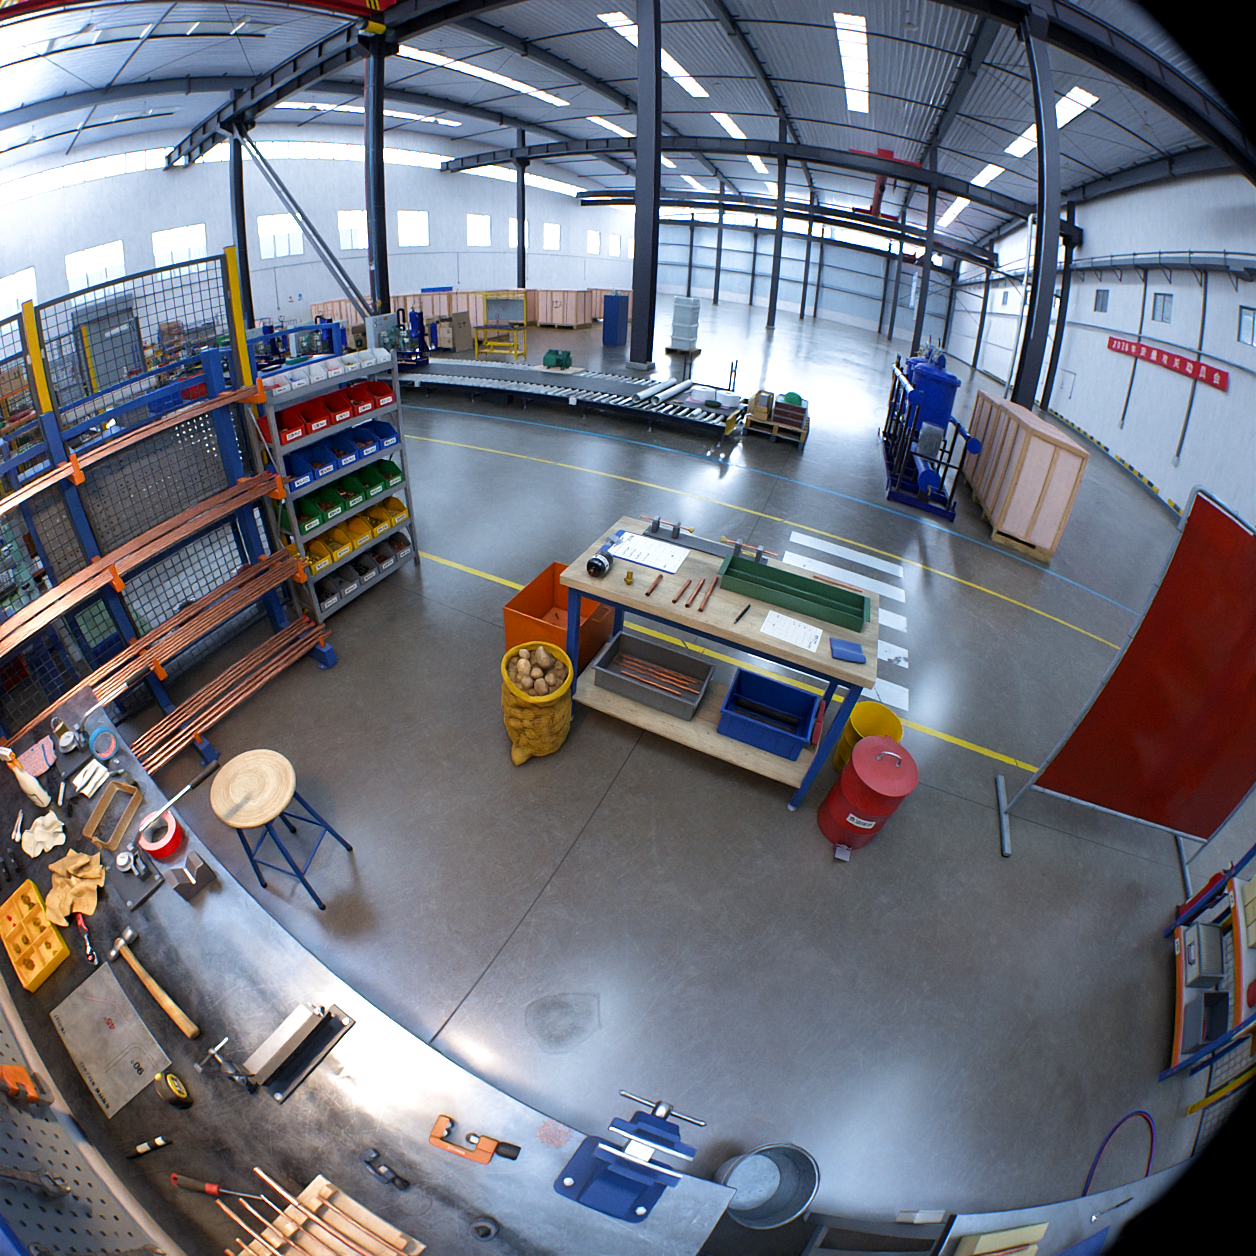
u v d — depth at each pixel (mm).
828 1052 1172
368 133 9045
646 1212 445
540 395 6658
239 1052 642
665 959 1540
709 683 2426
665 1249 382
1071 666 2623
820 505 4554
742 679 2297
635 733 2399
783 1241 623
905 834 1839
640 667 2506
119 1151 364
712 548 2161
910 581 3502
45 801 987
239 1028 683
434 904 1714
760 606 1839
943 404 4626
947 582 3509
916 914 1529
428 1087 652
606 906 1719
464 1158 544
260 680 2451
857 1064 1108
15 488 1405
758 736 2063
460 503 4402
